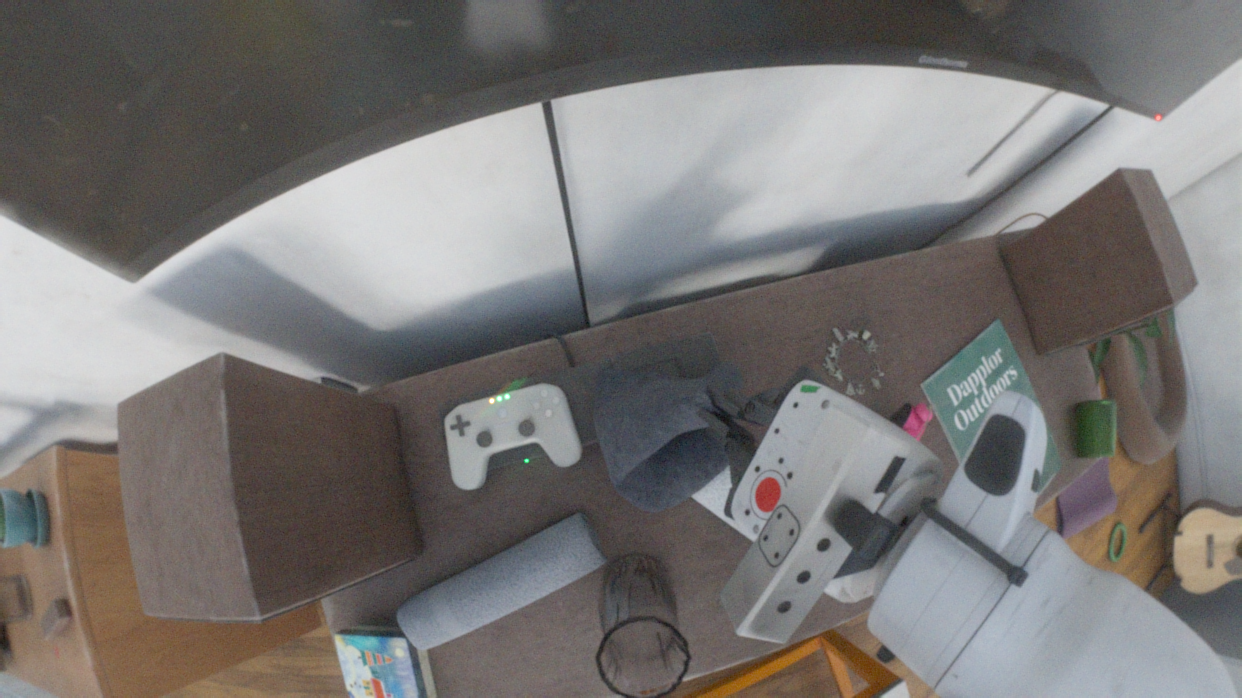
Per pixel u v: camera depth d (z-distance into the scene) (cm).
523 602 42.5
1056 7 10.5
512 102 15.5
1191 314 83.2
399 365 69.8
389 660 40.5
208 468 22.4
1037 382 52.0
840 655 70.6
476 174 32.5
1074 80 16.1
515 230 42.3
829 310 54.2
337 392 39.2
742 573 16.0
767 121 34.5
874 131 38.1
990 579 12.0
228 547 21.4
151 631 36.8
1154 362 97.6
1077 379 52.0
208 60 8.0
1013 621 10.5
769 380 52.4
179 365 41.9
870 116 35.5
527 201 38.2
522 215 40.1
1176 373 88.5
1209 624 48.5
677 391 37.0
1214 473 71.8
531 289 56.8
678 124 32.9
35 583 23.6
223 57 8.3
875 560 16.7
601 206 42.4
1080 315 42.4
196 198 12.8
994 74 16.9
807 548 13.8
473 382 52.5
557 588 43.4
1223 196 53.4
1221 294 64.7
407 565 48.0
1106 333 38.5
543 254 48.7
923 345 53.2
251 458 25.0
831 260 76.4
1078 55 13.6
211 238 26.4
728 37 14.4
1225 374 66.6
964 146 42.8
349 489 36.9
